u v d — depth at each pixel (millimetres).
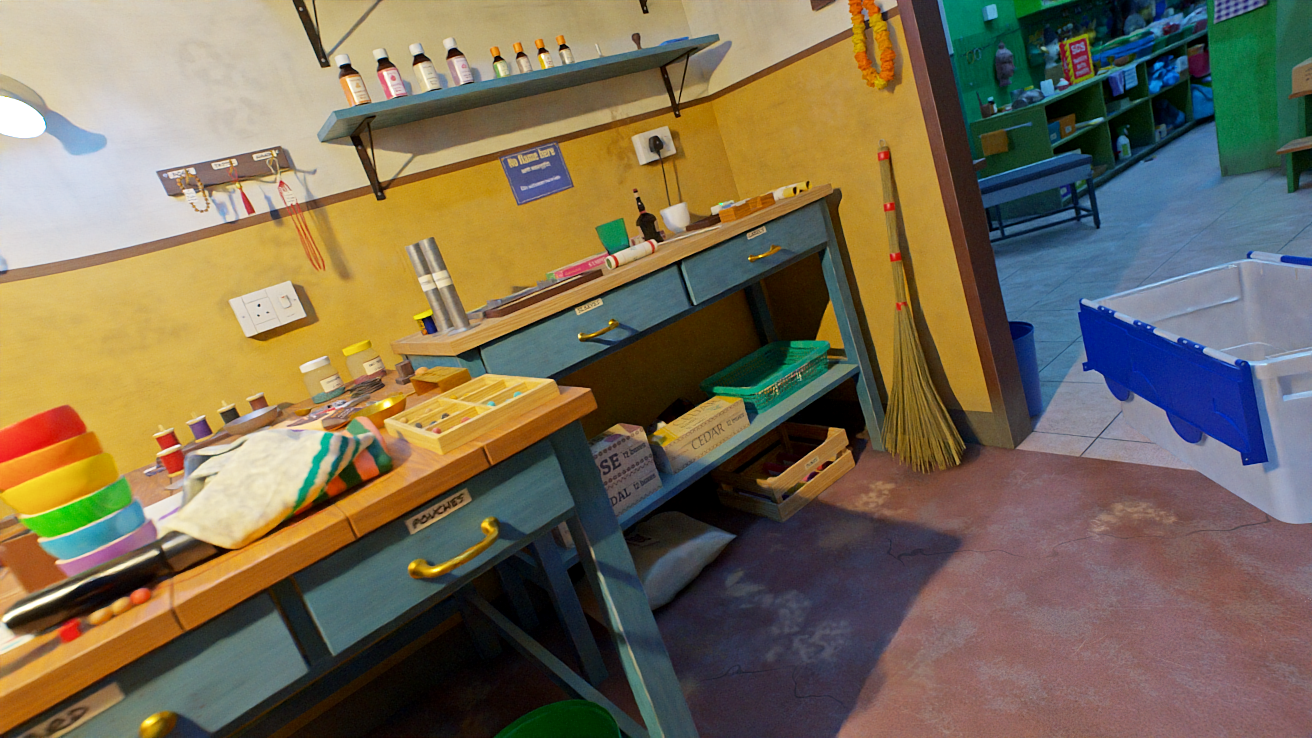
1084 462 1791
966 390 2008
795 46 1993
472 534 777
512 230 1910
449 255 1808
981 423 2014
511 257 1907
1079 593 1376
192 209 1489
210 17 1514
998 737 1140
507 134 1904
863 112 1909
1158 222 3598
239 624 649
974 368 1959
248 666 653
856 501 1962
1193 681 1141
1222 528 1430
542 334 1484
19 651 644
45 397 1365
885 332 2146
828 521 1910
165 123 1466
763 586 1726
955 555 1606
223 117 1523
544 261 1965
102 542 722
